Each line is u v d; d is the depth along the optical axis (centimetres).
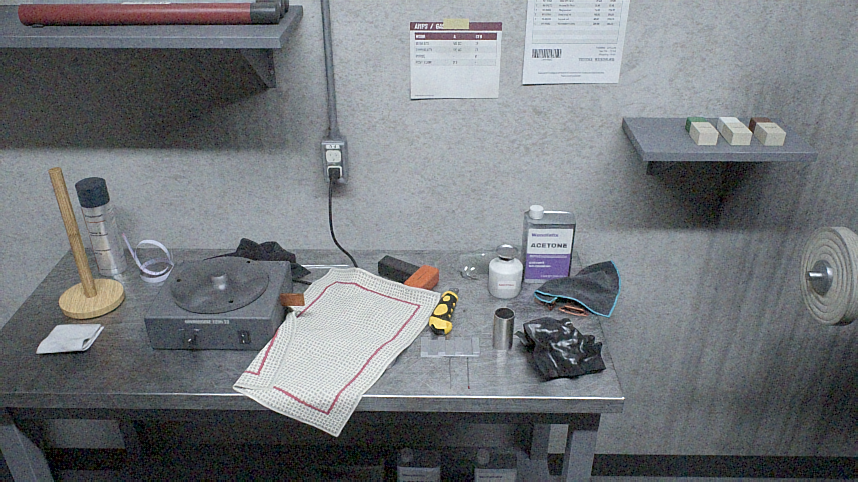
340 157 165.8
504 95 162.7
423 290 160.5
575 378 139.9
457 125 166.6
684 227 179.6
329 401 135.7
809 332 195.9
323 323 154.9
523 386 138.0
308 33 156.2
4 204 179.4
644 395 208.8
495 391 136.8
